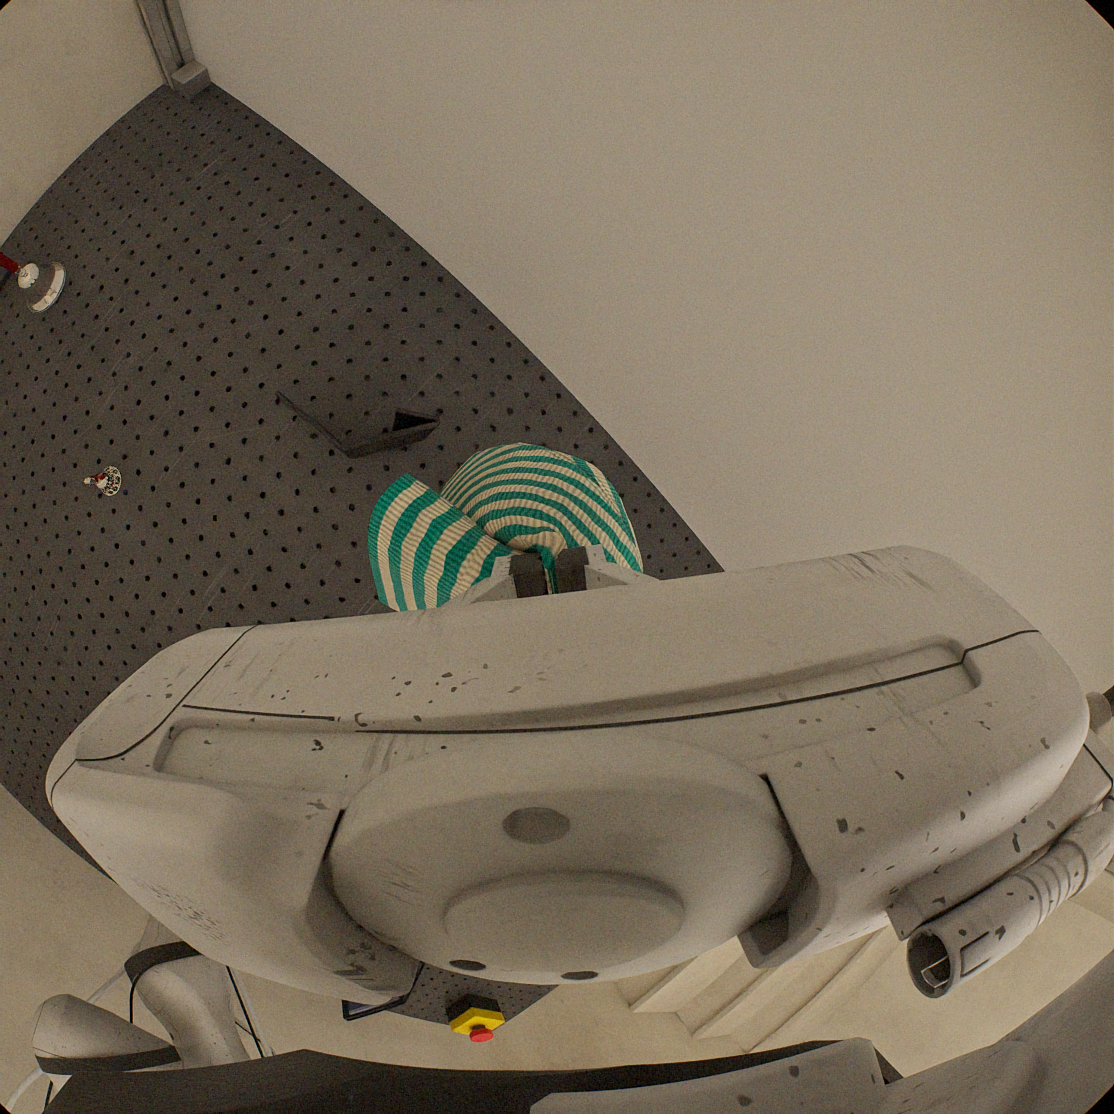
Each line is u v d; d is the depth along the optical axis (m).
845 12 0.057
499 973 0.060
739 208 0.176
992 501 0.186
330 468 0.427
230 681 0.082
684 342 0.299
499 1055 0.734
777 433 0.305
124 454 0.347
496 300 0.425
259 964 0.050
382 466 0.443
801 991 1.178
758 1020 1.188
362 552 0.448
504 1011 0.614
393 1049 0.604
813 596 0.084
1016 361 0.122
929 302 0.141
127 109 0.299
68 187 0.235
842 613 0.077
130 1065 0.095
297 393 0.404
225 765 0.063
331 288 0.396
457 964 0.060
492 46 0.153
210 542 0.394
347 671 0.082
